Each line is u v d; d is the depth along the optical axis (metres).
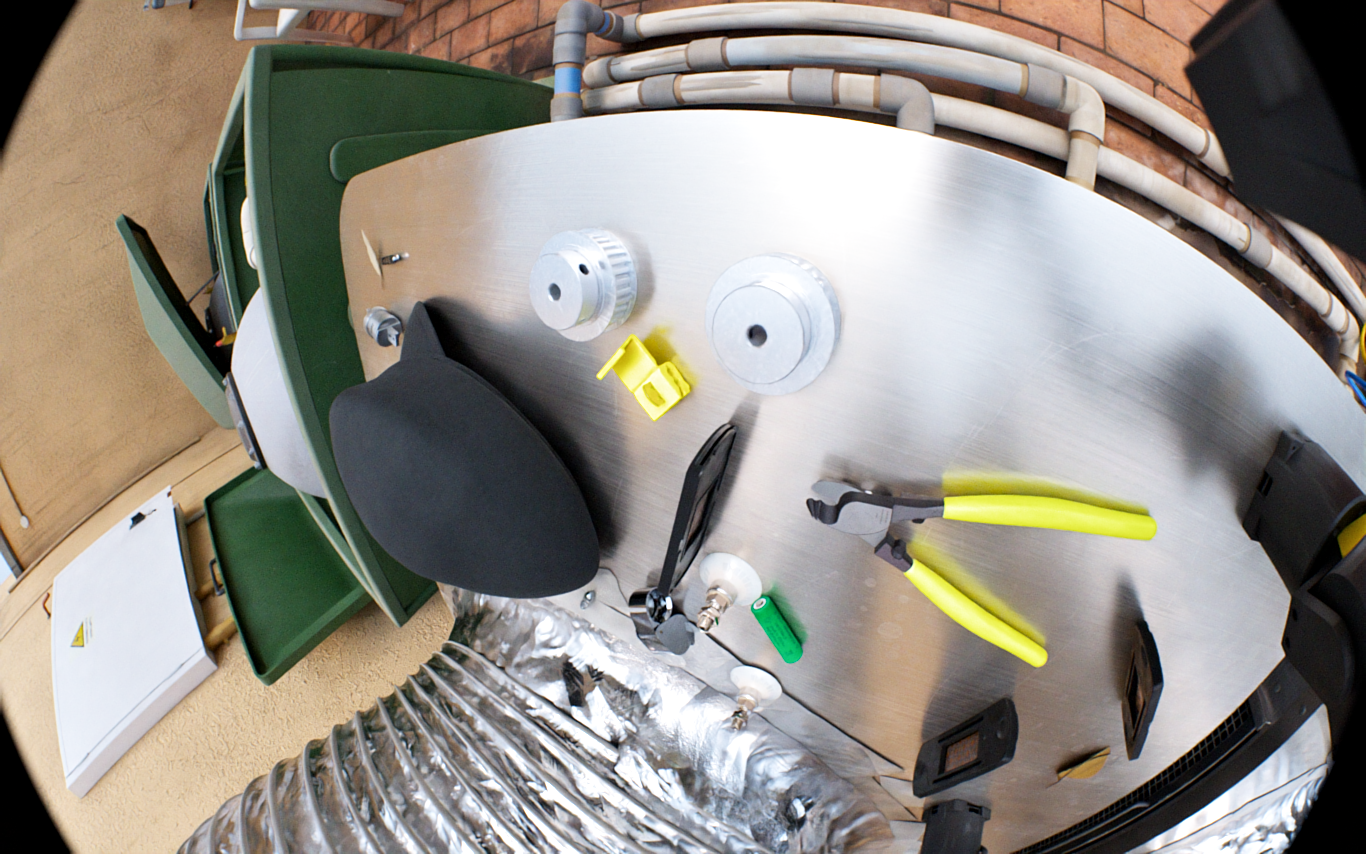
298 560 0.979
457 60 0.886
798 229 0.153
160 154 0.740
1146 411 0.101
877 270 0.144
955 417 0.151
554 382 0.258
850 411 0.174
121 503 0.878
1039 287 0.114
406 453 0.208
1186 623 0.104
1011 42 0.347
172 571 0.694
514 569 0.249
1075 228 0.097
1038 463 0.137
